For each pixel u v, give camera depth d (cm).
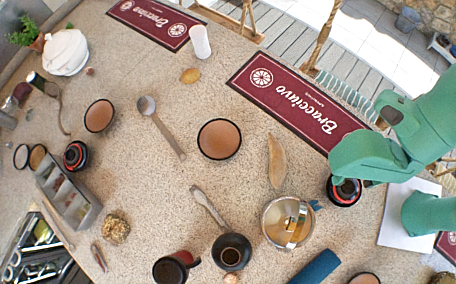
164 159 74.1
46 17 89.8
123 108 79.8
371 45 194.3
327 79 109.5
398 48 193.8
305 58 190.1
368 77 184.1
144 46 87.5
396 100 25.2
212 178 72.0
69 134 76.9
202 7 132.2
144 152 74.9
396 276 60.3
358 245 64.4
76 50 75.8
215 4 212.4
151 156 74.5
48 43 69.4
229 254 57.8
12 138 79.1
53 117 80.6
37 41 83.1
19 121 81.3
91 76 84.9
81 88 83.6
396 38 197.6
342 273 62.2
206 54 81.9
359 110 105.0
